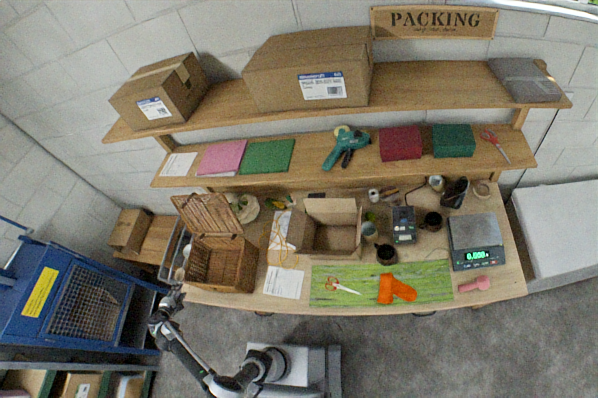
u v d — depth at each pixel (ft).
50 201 2.927
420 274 3.816
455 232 4.013
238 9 2.163
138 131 2.160
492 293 3.613
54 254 2.343
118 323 3.367
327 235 4.185
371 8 2.395
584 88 3.479
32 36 1.385
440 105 2.380
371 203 4.634
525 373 4.796
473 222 4.126
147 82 1.879
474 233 4.000
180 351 1.908
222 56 2.556
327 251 3.434
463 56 2.991
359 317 5.766
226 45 2.452
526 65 2.787
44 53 1.609
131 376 3.229
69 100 2.290
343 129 3.559
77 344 2.288
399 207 4.209
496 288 3.662
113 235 4.225
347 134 3.496
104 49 1.954
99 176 3.918
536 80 2.563
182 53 2.373
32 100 1.999
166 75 1.925
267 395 2.886
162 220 5.374
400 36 2.687
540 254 4.125
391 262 3.741
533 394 4.434
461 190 4.191
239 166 3.181
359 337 5.440
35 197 2.577
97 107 2.561
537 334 5.407
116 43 1.966
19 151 2.271
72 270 2.636
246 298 3.375
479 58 3.025
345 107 2.329
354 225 4.325
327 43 2.150
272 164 3.229
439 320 5.767
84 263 2.935
